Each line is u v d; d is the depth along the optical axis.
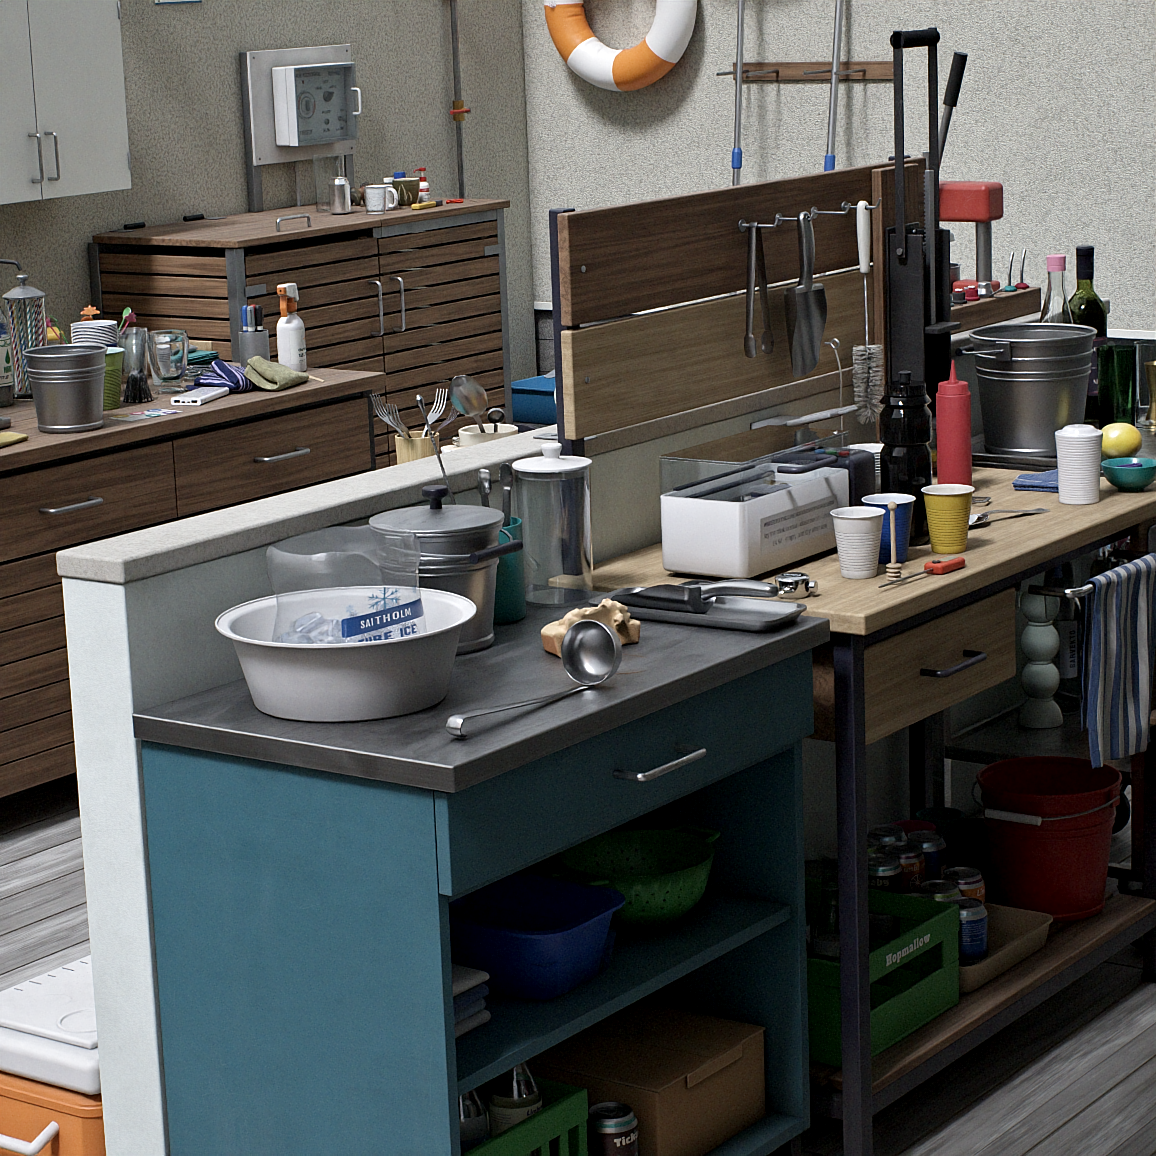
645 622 3.718
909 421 4.072
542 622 3.740
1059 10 9.308
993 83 9.492
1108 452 4.709
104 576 3.350
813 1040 3.993
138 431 5.798
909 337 4.543
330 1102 3.313
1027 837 4.489
